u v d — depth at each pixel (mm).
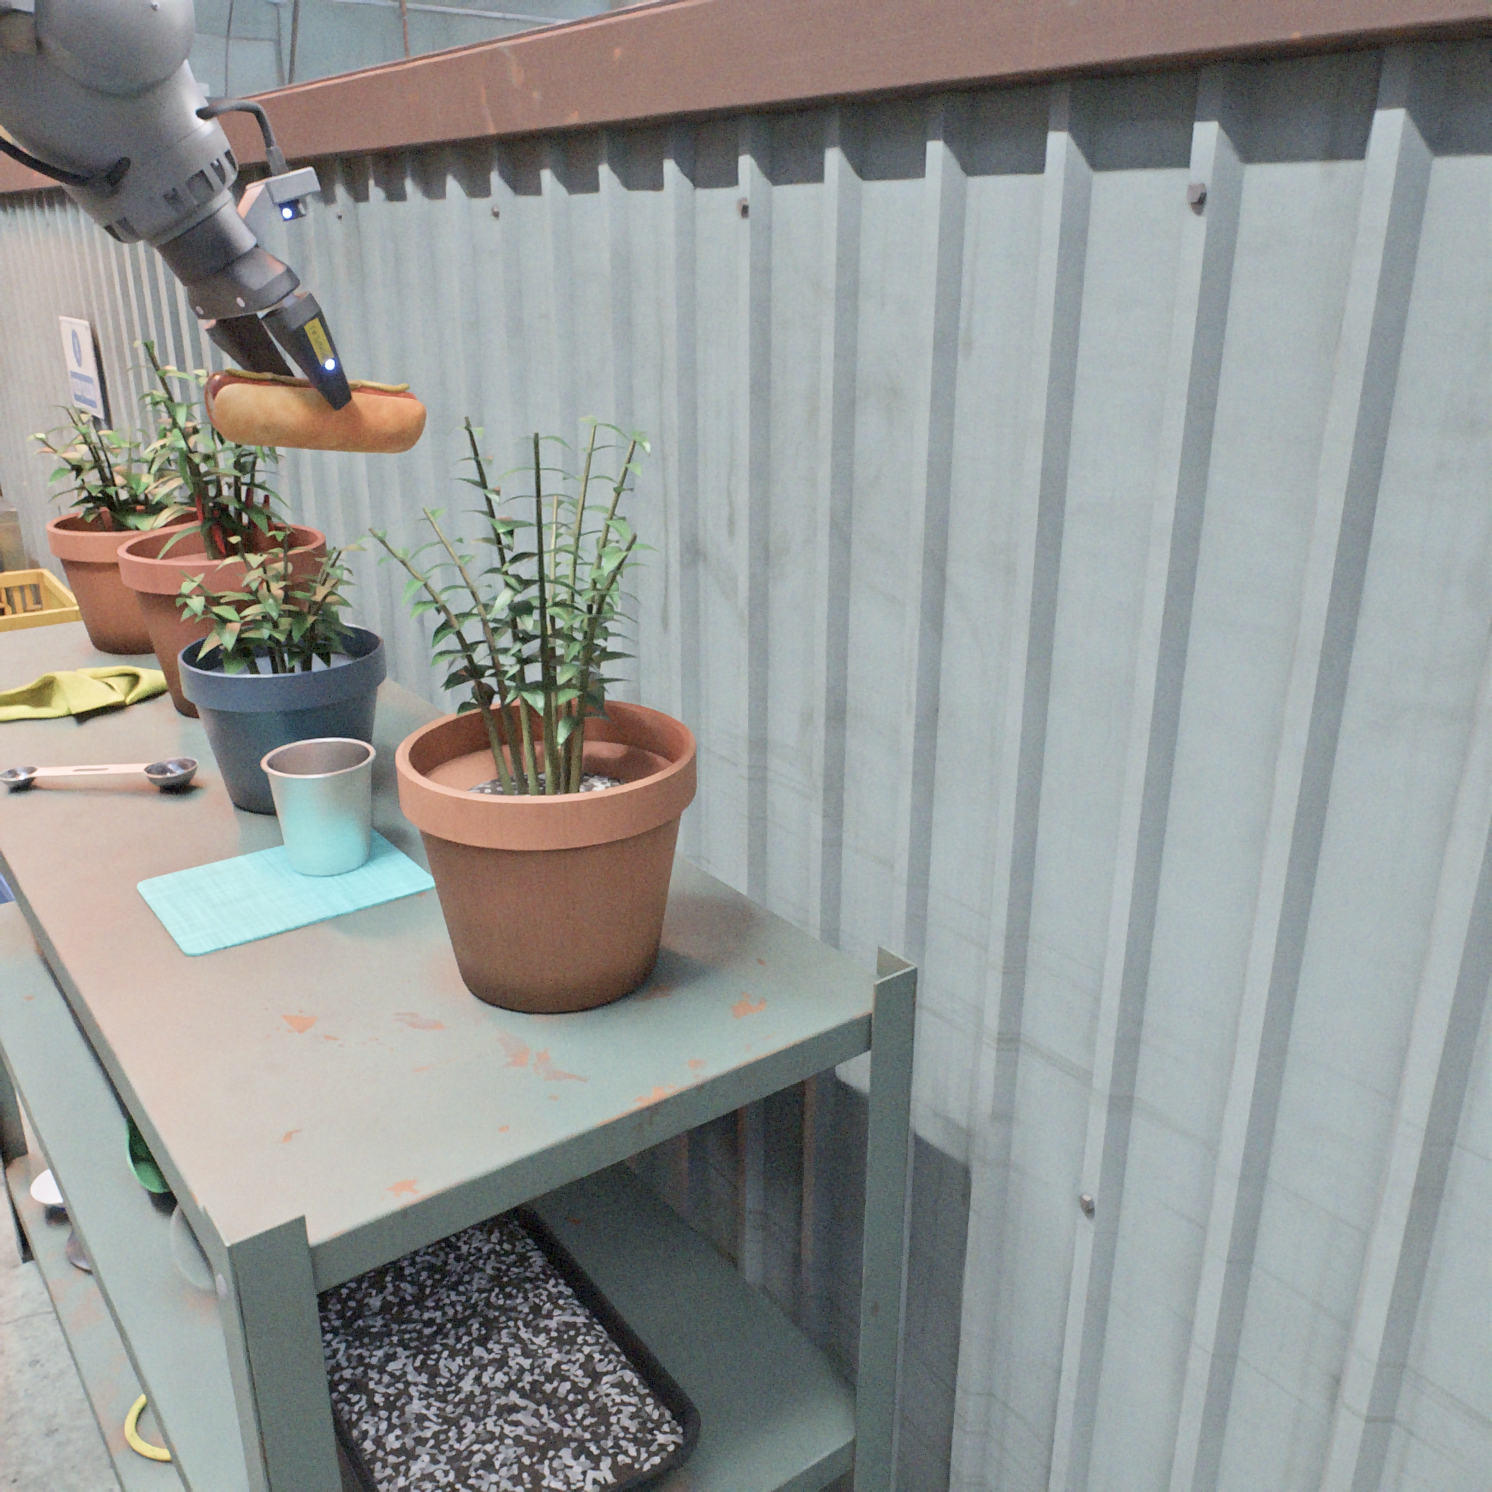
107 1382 1453
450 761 881
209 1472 922
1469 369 577
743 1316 1057
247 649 1102
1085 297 726
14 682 1436
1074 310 730
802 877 1046
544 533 1264
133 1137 1222
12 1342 1690
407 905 961
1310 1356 752
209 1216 627
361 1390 950
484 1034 806
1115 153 694
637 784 771
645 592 1144
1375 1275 693
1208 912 745
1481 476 582
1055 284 726
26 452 3251
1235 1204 757
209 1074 767
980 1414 997
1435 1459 701
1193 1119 784
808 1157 1099
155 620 1288
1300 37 576
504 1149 705
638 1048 793
